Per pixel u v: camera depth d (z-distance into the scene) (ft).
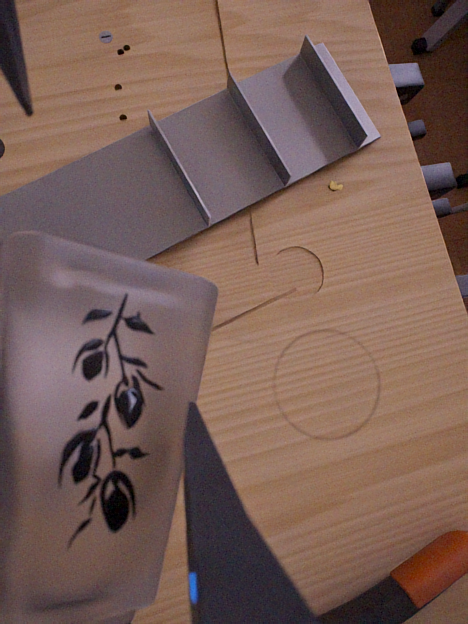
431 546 0.834
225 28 0.970
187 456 0.296
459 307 0.925
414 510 0.866
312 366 0.888
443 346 0.912
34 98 0.919
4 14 0.284
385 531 0.857
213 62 0.957
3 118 0.909
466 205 3.454
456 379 0.905
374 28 0.995
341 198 0.938
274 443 0.864
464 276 1.153
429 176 1.164
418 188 0.953
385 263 0.926
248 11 0.979
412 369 0.902
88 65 0.937
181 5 0.969
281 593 0.207
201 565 0.219
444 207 1.529
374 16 4.200
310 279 0.915
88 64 0.937
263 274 0.905
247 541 0.234
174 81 0.946
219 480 0.276
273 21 0.980
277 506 0.849
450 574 0.778
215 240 0.907
